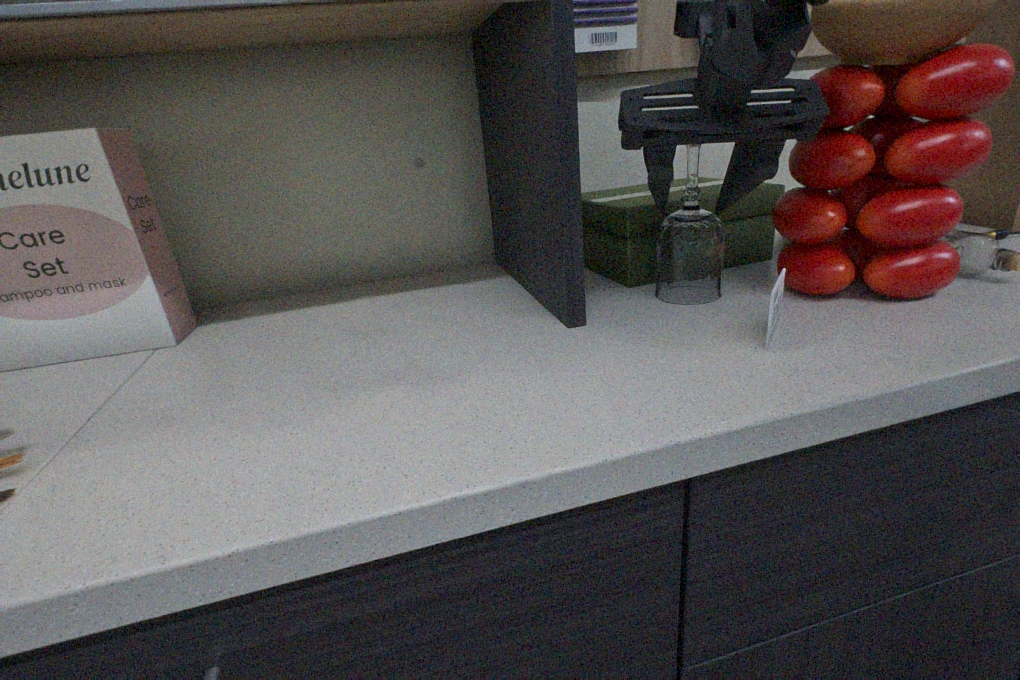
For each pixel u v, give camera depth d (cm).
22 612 23.3
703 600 36.9
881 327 41.0
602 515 31.5
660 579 34.9
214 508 27.9
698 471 30.9
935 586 44.2
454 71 62.1
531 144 47.1
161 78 55.2
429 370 41.5
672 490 32.3
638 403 33.8
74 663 26.0
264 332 53.9
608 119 69.9
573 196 42.5
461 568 30.2
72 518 28.3
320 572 26.6
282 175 61.4
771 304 37.5
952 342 37.5
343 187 63.5
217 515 27.4
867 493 37.3
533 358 41.8
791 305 47.0
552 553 31.6
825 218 43.5
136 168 50.3
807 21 33.2
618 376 37.6
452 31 58.1
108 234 47.6
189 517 27.4
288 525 26.1
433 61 61.1
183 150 58.0
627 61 66.3
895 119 45.1
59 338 50.1
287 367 44.8
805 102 39.5
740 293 51.2
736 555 36.1
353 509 26.8
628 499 31.6
